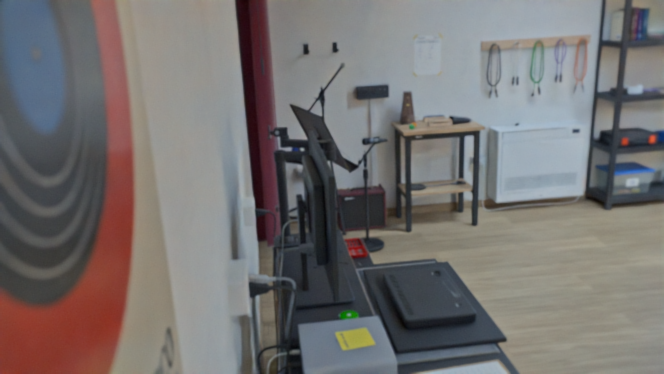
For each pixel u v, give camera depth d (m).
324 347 1.323
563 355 2.923
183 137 0.782
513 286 3.638
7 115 0.247
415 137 4.355
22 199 0.254
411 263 2.221
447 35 4.584
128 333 0.413
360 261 2.660
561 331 3.130
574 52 4.756
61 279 0.293
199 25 1.147
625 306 3.350
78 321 0.312
